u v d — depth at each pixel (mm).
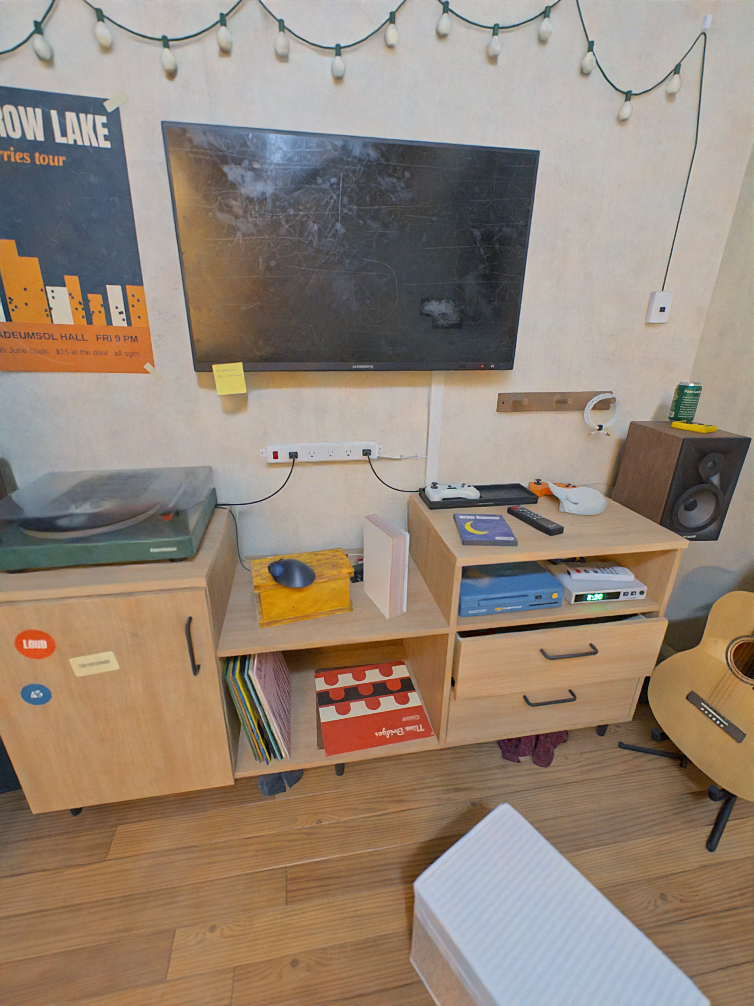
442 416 1397
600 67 1114
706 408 1436
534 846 873
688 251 1335
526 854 860
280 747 1188
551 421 1466
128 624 926
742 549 1344
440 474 1470
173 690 1006
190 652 933
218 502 1314
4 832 1128
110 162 1033
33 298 1105
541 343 1364
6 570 950
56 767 1031
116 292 1128
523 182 1114
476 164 1083
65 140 1005
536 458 1507
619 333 1393
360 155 1037
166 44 958
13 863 1063
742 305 1305
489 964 710
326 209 1065
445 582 1109
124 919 964
